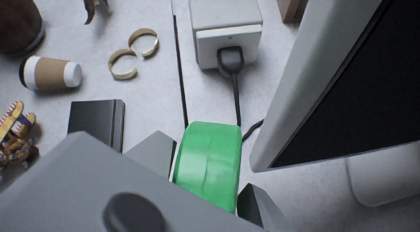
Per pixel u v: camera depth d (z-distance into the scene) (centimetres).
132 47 50.9
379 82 10.7
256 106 39.3
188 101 39.6
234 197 7.7
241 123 38.4
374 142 21.6
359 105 12.9
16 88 48.3
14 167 43.0
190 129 9.0
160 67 49.4
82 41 51.6
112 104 45.3
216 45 35.0
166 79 48.5
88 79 48.7
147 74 48.9
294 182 35.6
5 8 39.7
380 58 8.9
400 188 33.4
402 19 7.0
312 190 35.2
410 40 8.0
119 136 43.5
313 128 15.2
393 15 6.8
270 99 39.6
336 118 14.2
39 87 44.4
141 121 45.9
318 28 8.1
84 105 45.3
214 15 33.6
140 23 52.8
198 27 33.0
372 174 34.2
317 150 20.5
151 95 47.5
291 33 43.6
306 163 25.4
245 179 35.8
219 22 33.2
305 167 36.2
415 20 7.0
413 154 35.0
